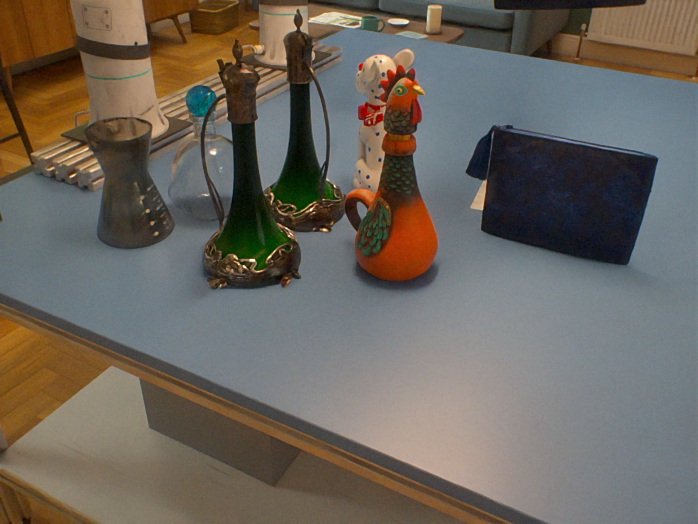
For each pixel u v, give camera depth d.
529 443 0.772
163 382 0.917
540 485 0.724
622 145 1.484
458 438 0.776
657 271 1.072
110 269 1.044
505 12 3.811
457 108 1.651
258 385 0.840
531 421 0.800
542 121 1.592
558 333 0.937
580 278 1.051
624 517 0.693
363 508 1.287
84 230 1.139
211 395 0.893
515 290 1.020
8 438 1.717
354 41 2.119
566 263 1.085
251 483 1.330
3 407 1.805
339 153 1.418
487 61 1.975
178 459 1.375
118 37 1.234
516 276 1.051
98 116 1.321
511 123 1.578
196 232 1.141
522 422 0.798
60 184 1.275
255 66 1.776
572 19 4.489
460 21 3.942
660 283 1.044
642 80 1.859
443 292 1.012
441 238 1.141
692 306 0.997
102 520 1.255
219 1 5.044
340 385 0.843
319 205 1.148
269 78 1.689
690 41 4.132
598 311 0.981
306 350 0.896
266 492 1.313
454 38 3.347
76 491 1.307
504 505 0.703
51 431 1.430
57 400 1.830
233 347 0.898
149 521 1.255
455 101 1.692
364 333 0.928
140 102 1.314
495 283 1.034
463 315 0.966
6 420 1.767
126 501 1.290
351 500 1.302
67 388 1.867
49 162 1.286
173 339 0.909
